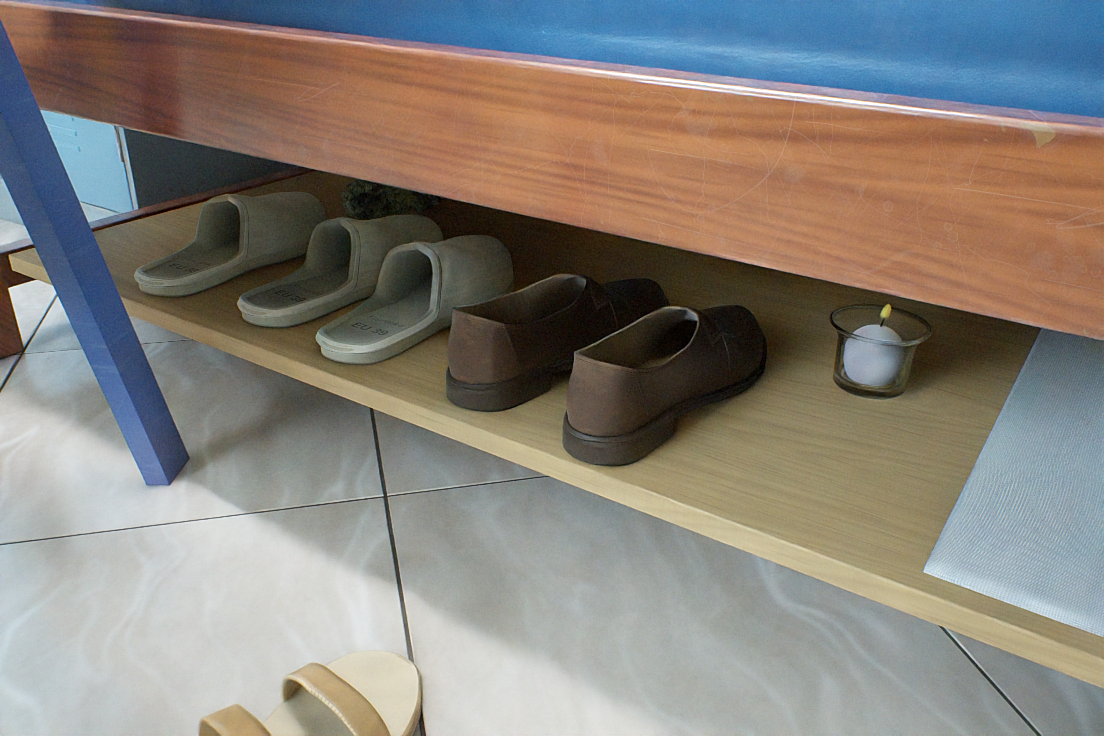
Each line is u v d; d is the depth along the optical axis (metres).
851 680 0.668
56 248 0.759
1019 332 0.921
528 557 0.790
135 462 0.915
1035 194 0.397
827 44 0.460
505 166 0.551
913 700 0.652
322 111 0.621
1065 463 0.693
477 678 0.665
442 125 0.567
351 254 0.947
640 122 0.490
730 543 0.635
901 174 0.425
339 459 0.925
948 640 0.706
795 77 0.474
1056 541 0.605
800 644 0.700
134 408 0.834
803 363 0.851
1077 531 0.616
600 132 0.506
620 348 0.755
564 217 0.541
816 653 0.692
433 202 1.212
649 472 0.682
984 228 0.413
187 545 0.798
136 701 0.641
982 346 0.890
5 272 1.098
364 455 0.932
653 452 0.707
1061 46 0.404
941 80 0.436
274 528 0.822
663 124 0.483
